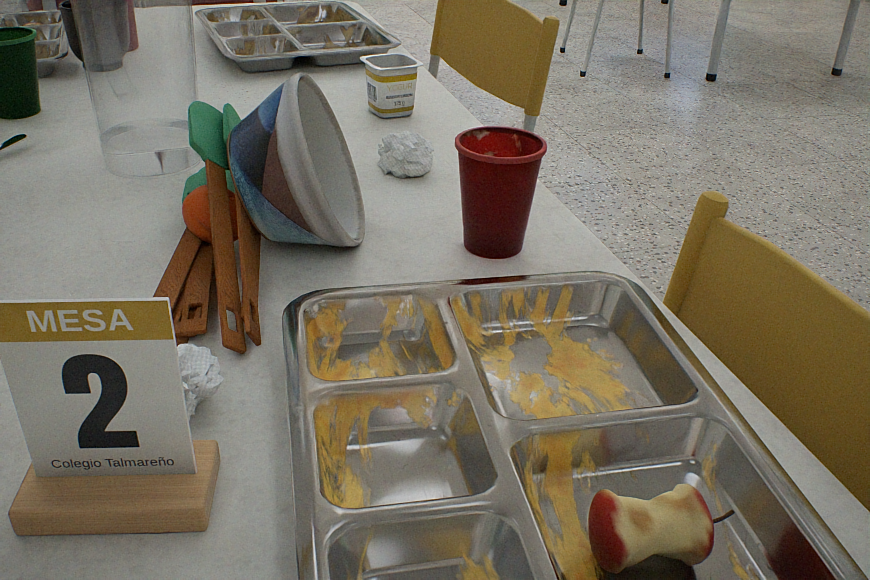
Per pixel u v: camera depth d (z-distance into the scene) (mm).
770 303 587
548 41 1210
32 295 609
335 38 1274
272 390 521
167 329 381
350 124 955
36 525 404
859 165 2537
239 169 630
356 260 672
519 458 447
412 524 394
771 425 507
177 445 418
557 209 771
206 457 440
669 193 2284
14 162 830
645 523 387
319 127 725
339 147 738
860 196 2321
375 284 640
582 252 698
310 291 628
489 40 1367
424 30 3847
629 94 3080
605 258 690
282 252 680
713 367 559
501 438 444
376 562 395
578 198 2231
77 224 712
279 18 1377
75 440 411
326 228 632
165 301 374
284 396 516
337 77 1118
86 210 737
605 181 2340
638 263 1921
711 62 3249
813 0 4989
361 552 391
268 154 615
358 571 391
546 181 2325
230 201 652
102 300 371
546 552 377
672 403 510
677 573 404
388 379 486
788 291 569
